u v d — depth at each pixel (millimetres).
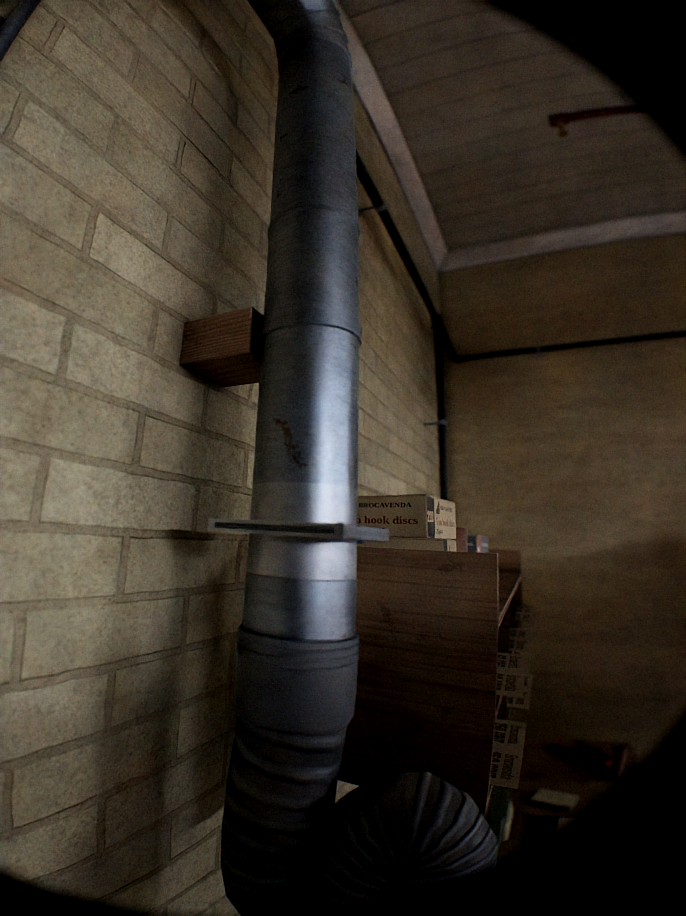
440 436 1650
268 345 474
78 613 392
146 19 515
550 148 1551
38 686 351
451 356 2073
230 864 353
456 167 1718
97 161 444
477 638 466
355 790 373
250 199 706
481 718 442
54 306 395
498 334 2109
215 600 558
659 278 1783
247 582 429
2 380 351
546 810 966
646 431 1705
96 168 442
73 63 417
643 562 1607
